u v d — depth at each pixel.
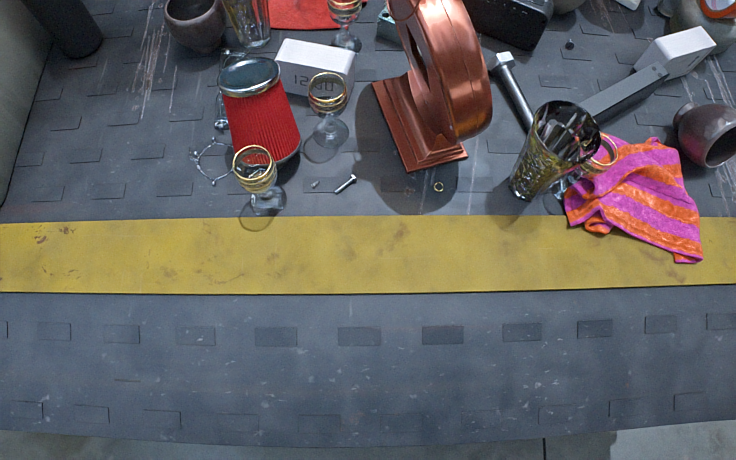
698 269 0.560
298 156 0.614
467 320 0.550
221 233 0.573
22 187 0.602
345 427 0.545
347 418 0.545
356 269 0.559
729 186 0.606
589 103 0.573
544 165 0.486
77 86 0.656
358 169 0.608
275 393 0.545
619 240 0.572
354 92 0.647
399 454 1.174
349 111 0.636
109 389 0.544
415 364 0.548
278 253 0.565
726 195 0.601
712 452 1.161
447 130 0.510
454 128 0.458
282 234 0.573
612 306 0.552
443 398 0.547
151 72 0.662
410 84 0.608
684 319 0.551
